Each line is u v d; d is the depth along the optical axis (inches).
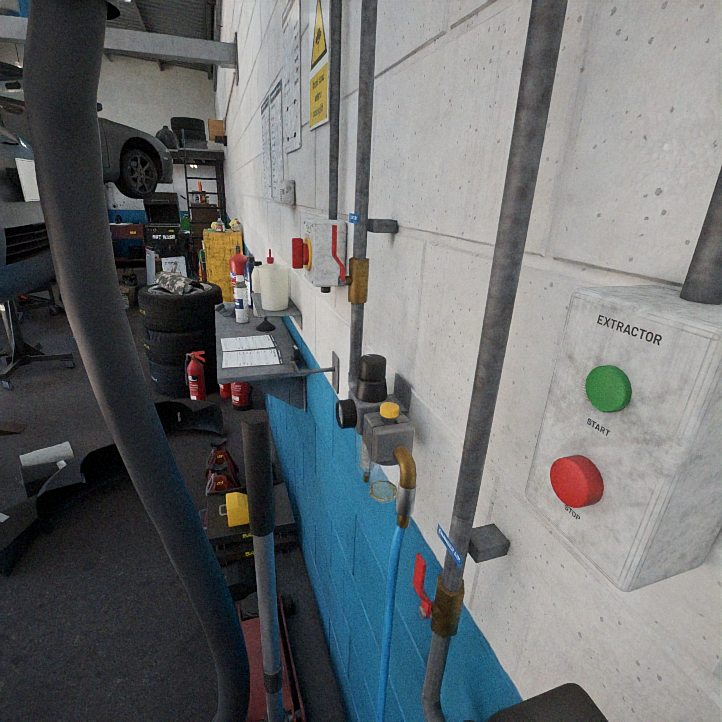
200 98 429.71
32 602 66.64
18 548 74.45
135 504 88.68
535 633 16.15
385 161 26.17
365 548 37.75
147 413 28.98
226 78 189.99
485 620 19.52
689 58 9.27
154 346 127.60
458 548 16.60
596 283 12.40
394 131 24.54
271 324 70.86
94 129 22.31
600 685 13.25
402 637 30.50
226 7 153.87
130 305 234.54
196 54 119.92
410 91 22.20
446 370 21.15
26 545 76.27
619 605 12.37
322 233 34.10
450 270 19.94
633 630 11.96
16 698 53.81
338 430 43.52
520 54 14.30
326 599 58.68
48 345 172.71
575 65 12.22
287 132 55.96
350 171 32.88
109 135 197.42
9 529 75.31
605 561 9.42
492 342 13.31
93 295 24.63
